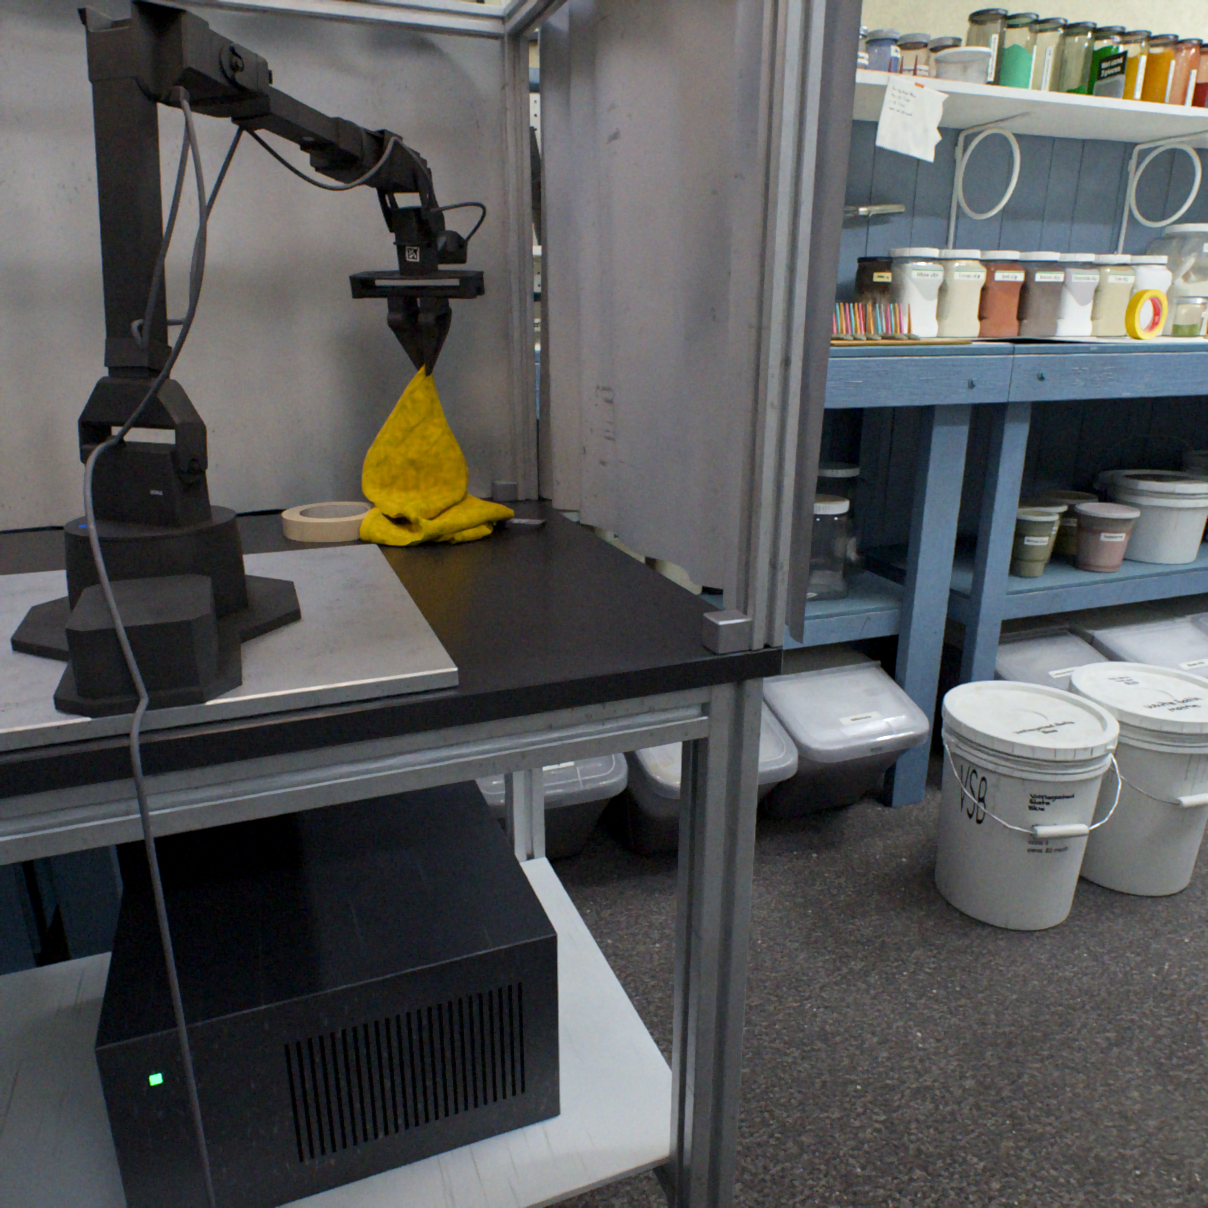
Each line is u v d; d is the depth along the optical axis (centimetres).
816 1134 123.2
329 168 90.9
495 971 89.2
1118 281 233.2
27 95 100.5
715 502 86.4
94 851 146.4
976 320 221.4
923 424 181.5
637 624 78.0
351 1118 87.7
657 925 165.3
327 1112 86.6
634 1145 94.2
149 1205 82.4
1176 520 220.0
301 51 108.3
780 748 178.5
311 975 84.8
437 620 78.9
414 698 62.9
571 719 68.6
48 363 108.0
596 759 180.9
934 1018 143.6
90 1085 101.4
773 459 67.6
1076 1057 136.1
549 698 66.3
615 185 96.1
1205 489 216.9
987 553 193.2
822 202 64.9
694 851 80.7
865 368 165.4
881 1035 140.2
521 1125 96.0
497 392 128.3
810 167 62.1
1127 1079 132.2
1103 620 230.4
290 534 106.8
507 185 117.5
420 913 93.6
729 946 81.7
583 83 103.1
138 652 56.8
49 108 101.7
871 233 224.0
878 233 224.6
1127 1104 128.0
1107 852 174.1
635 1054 105.8
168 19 64.6
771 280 63.5
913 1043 138.6
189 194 108.1
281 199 112.5
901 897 173.4
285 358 118.0
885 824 198.2
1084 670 182.4
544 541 106.4
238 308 114.5
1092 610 238.2
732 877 79.6
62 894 146.6
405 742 64.2
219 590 71.3
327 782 63.0
